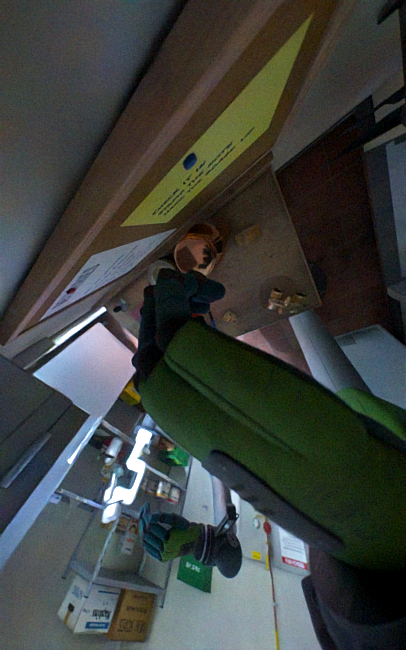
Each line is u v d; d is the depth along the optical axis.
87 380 1.562
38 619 1.304
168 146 0.076
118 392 1.751
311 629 1.149
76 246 0.095
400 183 0.929
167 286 0.072
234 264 0.475
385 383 1.041
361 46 0.170
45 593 1.371
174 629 1.478
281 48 0.068
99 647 1.484
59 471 1.201
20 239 0.087
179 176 0.109
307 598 0.100
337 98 0.320
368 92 0.599
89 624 1.269
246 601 1.376
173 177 0.105
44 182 0.068
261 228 0.413
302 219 1.109
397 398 0.959
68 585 1.476
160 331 0.055
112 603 1.407
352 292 1.301
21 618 1.252
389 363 1.107
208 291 0.100
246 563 1.522
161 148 0.068
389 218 1.021
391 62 0.374
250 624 1.290
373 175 0.935
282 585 1.336
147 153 0.066
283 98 0.114
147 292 0.097
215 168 0.144
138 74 0.057
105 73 0.051
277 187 0.364
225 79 0.064
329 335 0.787
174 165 0.094
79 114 0.055
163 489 2.074
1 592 1.229
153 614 1.615
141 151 0.066
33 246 0.098
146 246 0.240
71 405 0.175
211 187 0.197
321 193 1.020
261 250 0.441
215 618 1.400
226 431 0.051
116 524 1.550
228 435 0.051
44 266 0.108
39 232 0.092
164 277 0.077
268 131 0.156
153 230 0.190
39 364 1.873
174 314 0.059
